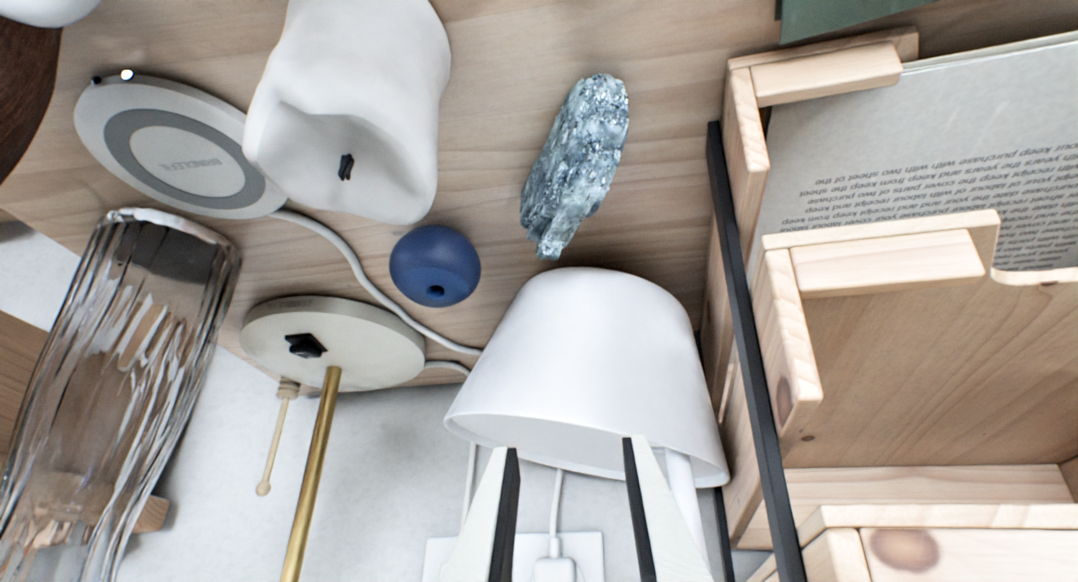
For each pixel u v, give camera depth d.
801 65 0.258
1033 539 0.164
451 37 0.264
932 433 0.400
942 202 0.337
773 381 0.224
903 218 0.349
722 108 0.291
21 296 0.802
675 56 0.272
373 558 0.556
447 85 0.286
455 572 0.088
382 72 0.214
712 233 0.364
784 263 0.215
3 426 0.494
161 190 0.336
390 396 0.633
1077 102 0.280
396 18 0.231
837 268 0.211
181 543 0.600
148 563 0.597
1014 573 0.162
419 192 0.235
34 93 0.207
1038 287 0.244
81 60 0.279
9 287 0.814
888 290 0.209
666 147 0.320
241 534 0.592
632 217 0.372
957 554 0.165
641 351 0.343
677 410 0.331
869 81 0.251
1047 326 0.271
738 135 0.254
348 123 0.213
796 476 0.476
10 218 0.830
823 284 0.209
